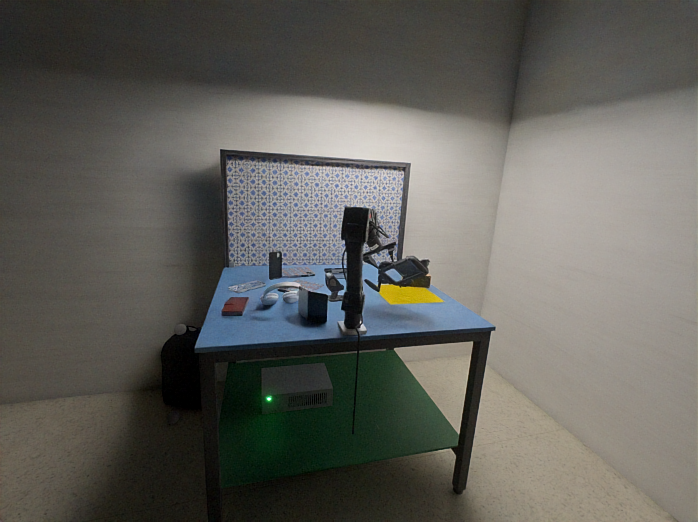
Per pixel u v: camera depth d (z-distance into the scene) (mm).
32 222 1828
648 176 1613
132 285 2037
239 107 1967
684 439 1490
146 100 1837
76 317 1995
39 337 1967
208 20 1828
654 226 1592
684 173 1479
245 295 1576
